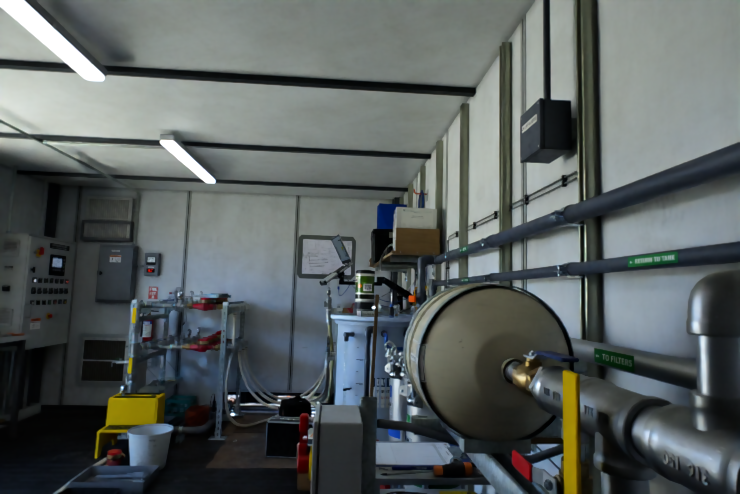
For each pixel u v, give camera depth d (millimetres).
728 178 874
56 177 4971
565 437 475
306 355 5363
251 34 2098
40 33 1951
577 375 460
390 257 3460
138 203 5370
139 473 3322
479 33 2037
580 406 501
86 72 2294
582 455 555
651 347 1069
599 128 1319
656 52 1089
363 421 1159
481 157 2420
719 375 348
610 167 1258
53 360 5160
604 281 1267
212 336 4715
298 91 2677
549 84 1466
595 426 472
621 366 938
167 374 5233
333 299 5446
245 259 5417
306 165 4221
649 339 1077
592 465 1232
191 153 3800
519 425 805
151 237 5363
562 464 560
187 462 3653
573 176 1456
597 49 1344
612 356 969
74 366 5170
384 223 4846
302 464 1040
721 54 901
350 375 3057
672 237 1015
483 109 2415
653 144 1088
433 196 3626
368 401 1165
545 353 630
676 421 376
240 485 3249
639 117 1143
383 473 1373
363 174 4479
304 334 5384
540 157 1463
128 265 5193
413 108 2871
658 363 836
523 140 1501
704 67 942
